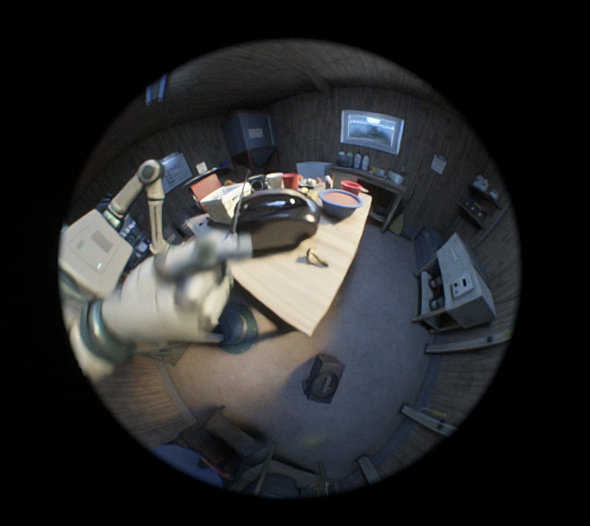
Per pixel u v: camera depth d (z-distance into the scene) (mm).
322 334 871
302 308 229
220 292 79
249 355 807
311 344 834
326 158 1457
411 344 596
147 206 769
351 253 293
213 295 73
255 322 942
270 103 681
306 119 897
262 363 764
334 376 449
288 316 222
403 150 543
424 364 397
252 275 286
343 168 1108
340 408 437
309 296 242
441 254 531
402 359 548
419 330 639
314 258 296
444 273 451
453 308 254
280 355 802
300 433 308
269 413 464
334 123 792
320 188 595
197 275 58
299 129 1131
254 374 702
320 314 217
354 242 315
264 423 387
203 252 51
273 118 994
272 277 277
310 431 316
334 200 350
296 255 307
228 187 418
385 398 369
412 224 1270
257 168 1902
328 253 300
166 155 545
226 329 813
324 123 861
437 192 550
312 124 956
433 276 806
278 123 1118
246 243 63
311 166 1346
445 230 743
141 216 727
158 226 248
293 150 1606
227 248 58
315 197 465
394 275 1067
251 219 238
